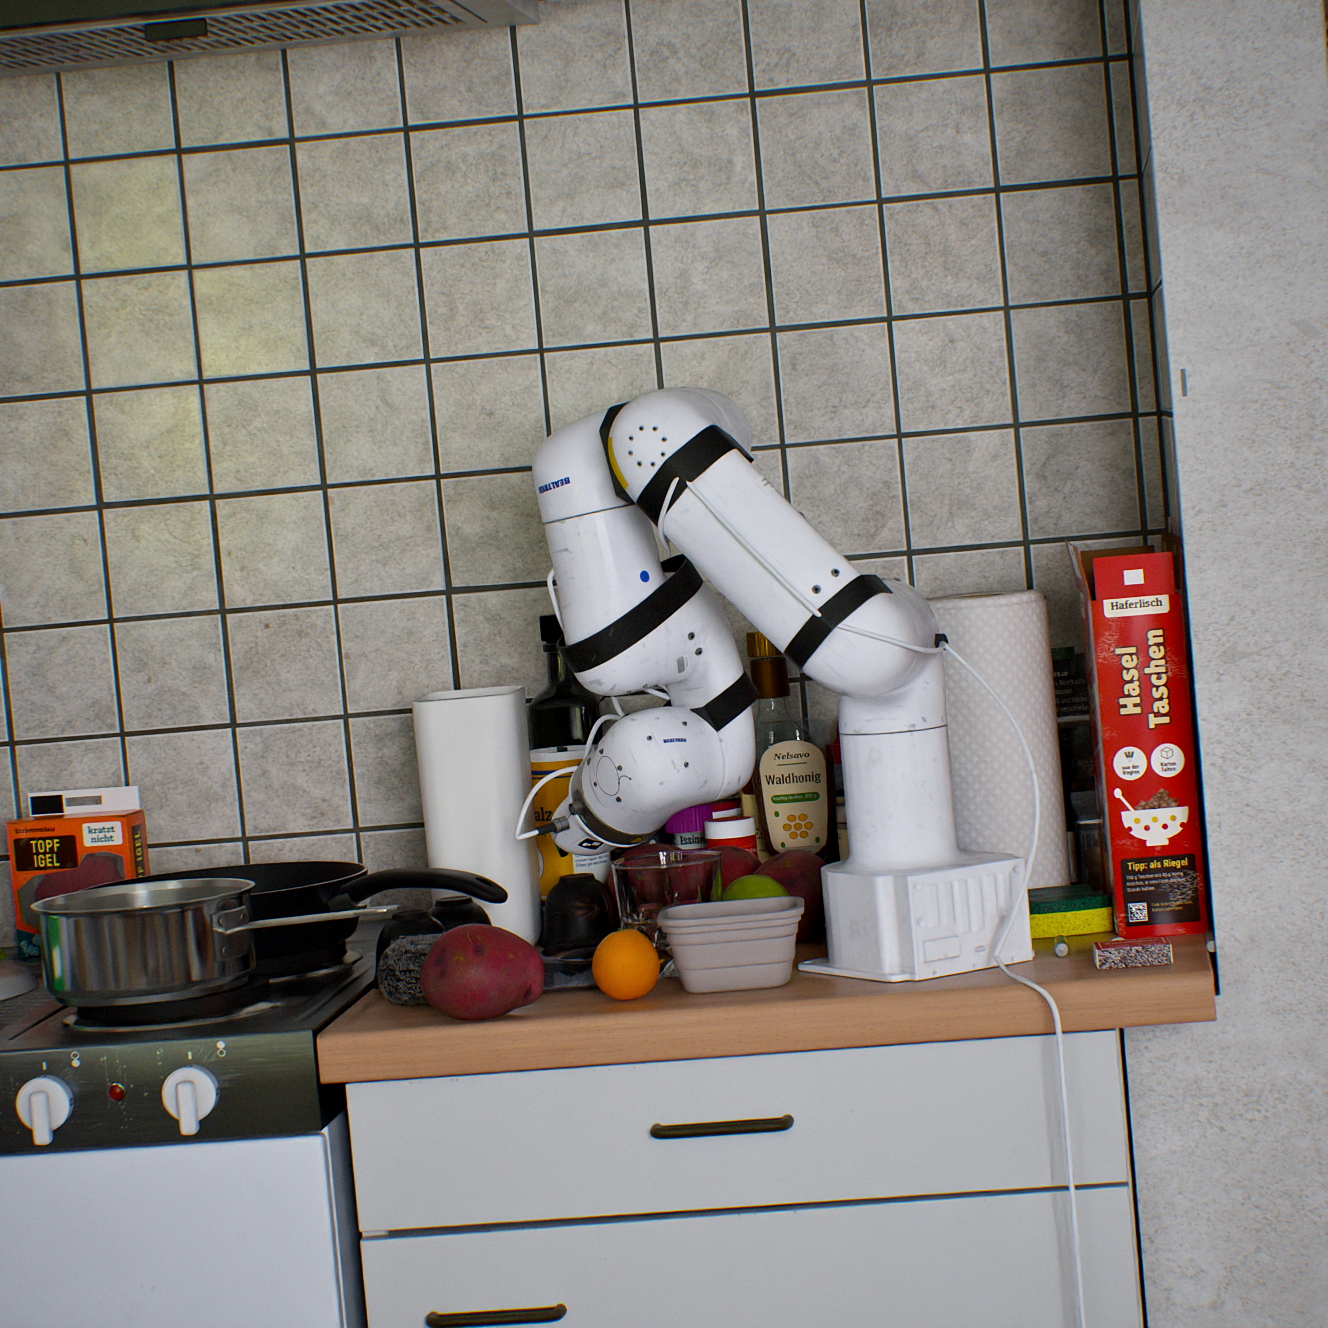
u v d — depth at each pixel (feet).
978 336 10.735
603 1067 8.976
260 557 11.006
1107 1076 8.847
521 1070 9.014
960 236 10.720
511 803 10.096
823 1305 8.955
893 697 9.169
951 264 10.729
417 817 11.010
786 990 9.036
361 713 11.009
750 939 9.049
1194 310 9.055
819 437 10.804
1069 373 10.715
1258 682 9.099
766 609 8.864
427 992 8.947
